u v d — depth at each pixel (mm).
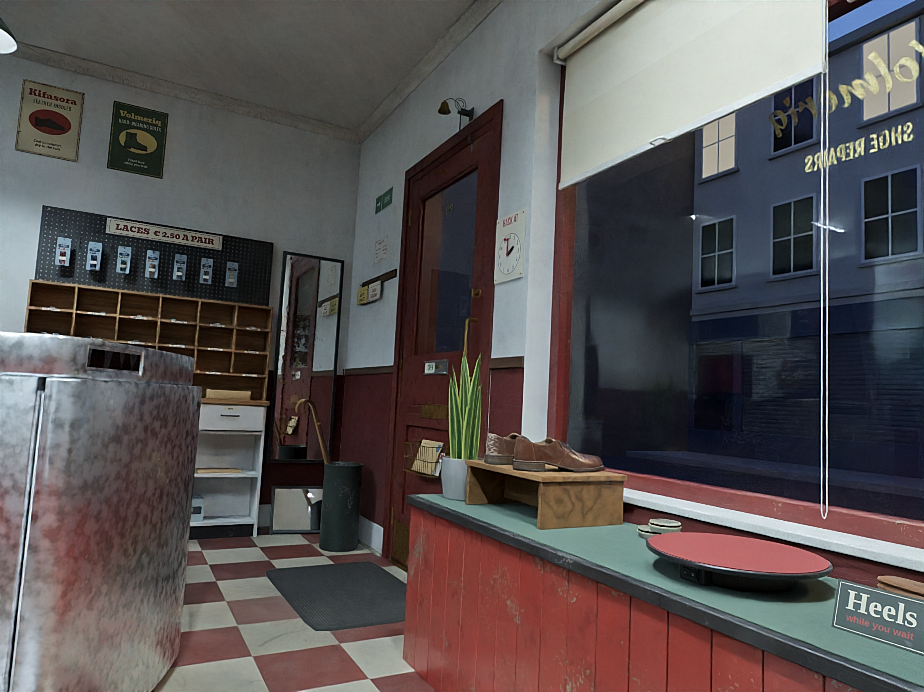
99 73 3686
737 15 1752
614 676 1235
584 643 1320
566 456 1779
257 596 2663
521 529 1623
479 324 2737
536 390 2418
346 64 3527
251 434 3974
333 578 2963
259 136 4130
